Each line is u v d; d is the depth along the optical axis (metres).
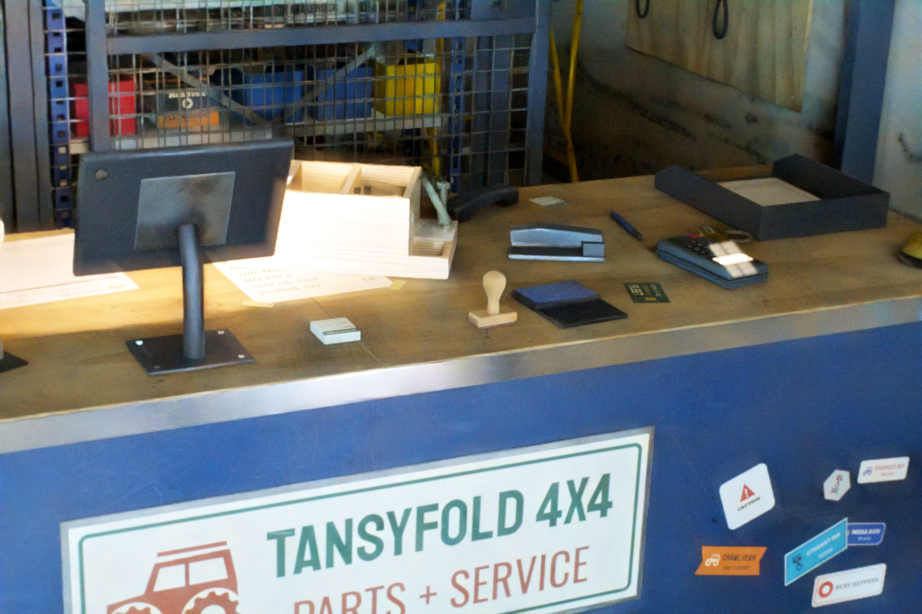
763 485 2.496
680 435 2.398
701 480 2.443
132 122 3.852
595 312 2.341
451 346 2.218
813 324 2.415
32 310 2.285
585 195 2.917
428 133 5.926
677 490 2.430
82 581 2.067
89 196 2.035
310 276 2.459
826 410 2.501
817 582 2.612
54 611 2.070
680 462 2.415
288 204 2.450
